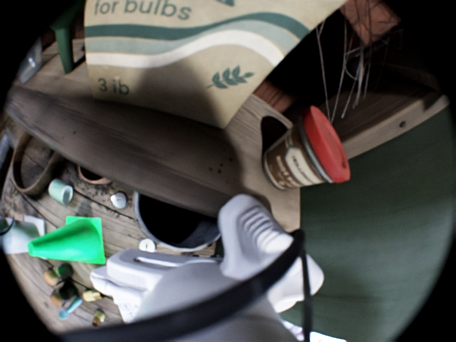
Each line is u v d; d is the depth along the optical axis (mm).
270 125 167
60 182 191
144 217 222
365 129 90
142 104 88
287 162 101
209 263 70
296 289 57
